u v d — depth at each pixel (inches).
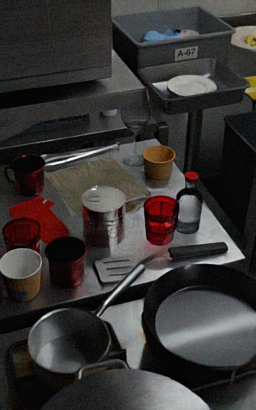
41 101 32.12
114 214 49.27
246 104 106.29
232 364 40.20
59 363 40.18
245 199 94.01
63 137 66.87
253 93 75.77
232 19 93.42
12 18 29.37
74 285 47.22
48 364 40.10
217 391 40.49
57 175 60.41
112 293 41.59
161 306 44.53
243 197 94.56
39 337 40.38
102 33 31.52
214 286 46.21
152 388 29.36
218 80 79.31
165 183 59.50
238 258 50.36
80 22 30.71
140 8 87.85
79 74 32.55
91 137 67.99
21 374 41.54
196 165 107.43
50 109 32.39
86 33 31.20
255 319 43.52
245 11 94.32
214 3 91.55
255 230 89.92
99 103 33.23
